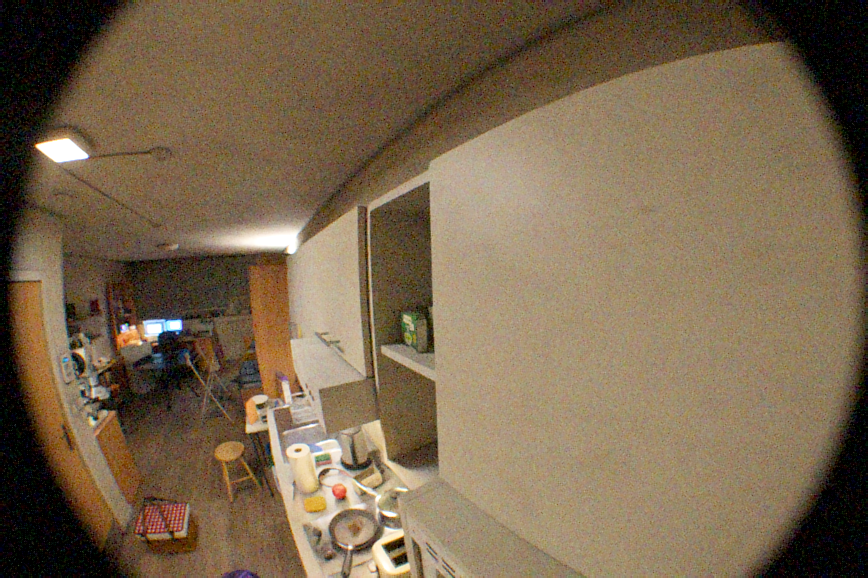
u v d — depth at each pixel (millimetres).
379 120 865
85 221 973
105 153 493
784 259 75
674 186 126
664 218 135
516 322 240
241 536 1194
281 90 593
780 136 63
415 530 287
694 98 101
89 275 2162
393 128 935
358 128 907
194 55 339
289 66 502
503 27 435
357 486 1010
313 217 2376
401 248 587
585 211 180
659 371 141
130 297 3437
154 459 1613
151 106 426
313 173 1314
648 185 140
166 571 608
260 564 1013
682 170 120
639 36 293
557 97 466
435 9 388
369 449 1387
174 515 952
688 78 99
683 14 209
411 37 473
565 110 178
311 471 1001
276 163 1103
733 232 100
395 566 525
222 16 273
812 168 51
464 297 295
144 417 2250
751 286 93
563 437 201
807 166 53
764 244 84
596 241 176
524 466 234
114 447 1047
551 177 199
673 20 229
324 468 1131
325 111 757
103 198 809
